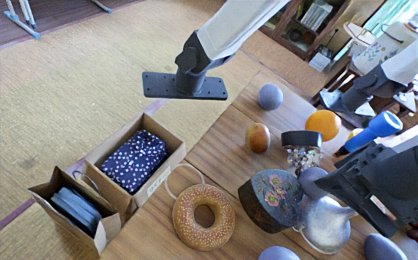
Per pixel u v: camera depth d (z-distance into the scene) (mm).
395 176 265
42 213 890
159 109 1359
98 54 1449
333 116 512
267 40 2266
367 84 596
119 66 1449
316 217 401
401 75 542
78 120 1156
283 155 506
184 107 1430
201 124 1397
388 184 275
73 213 685
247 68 1883
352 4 2092
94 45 1482
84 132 1131
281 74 1998
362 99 639
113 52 1501
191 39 395
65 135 1092
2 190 891
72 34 1474
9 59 1225
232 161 453
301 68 2170
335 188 338
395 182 267
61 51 1368
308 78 2108
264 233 390
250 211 386
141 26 1750
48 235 858
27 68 1230
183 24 1950
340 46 2348
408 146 1027
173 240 339
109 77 1374
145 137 1030
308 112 624
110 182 821
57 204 696
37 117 1098
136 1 1917
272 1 277
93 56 1427
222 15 337
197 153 438
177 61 438
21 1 1287
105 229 760
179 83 482
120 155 940
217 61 419
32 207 891
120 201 845
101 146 883
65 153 1045
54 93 1198
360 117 1737
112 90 1328
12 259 790
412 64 517
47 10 1523
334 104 669
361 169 293
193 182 402
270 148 505
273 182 386
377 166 295
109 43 1537
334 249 396
